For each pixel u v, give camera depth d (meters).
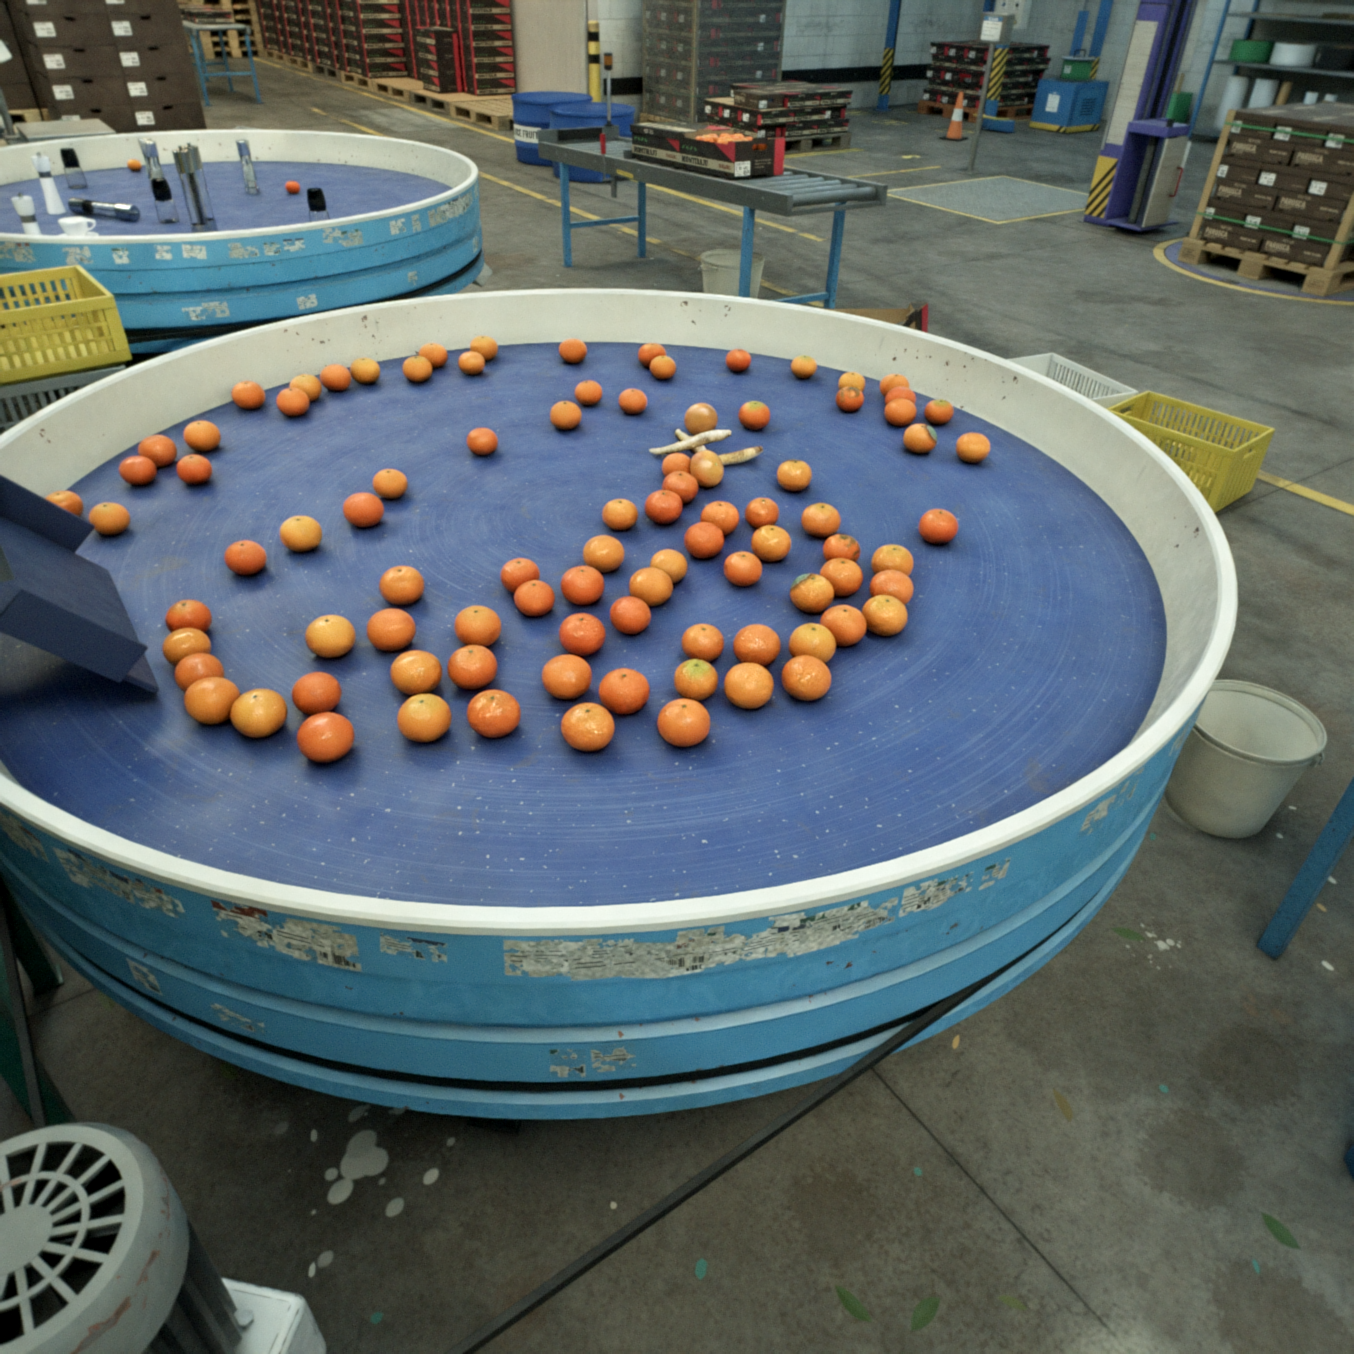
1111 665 1.476
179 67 9.074
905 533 1.797
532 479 1.944
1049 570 1.700
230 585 1.604
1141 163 7.263
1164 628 1.560
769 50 10.536
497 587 1.616
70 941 1.191
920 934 1.058
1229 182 6.323
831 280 4.983
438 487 1.907
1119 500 1.884
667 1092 1.110
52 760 1.257
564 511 1.837
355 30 12.987
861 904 0.980
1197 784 2.278
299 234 3.106
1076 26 11.410
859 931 1.006
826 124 9.969
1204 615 1.436
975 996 1.221
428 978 0.967
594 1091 1.106
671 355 2.549
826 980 1.044
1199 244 6.566
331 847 1.147
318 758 1.238
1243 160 6.214
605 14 10.560
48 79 8.609
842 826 1.192
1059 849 1.104
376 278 3.348
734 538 1.768
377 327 2.449
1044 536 1.799
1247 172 6.222
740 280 4.740
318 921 0.936
